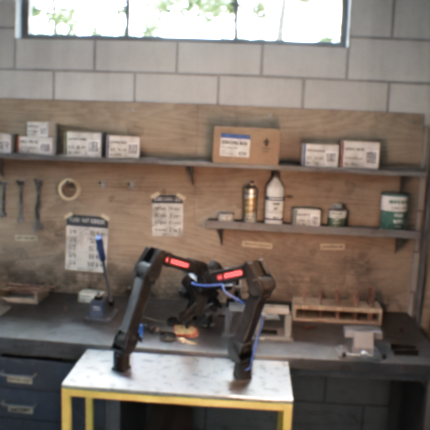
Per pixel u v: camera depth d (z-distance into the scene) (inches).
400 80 115.66
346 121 116.60
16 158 114.58
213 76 118.35
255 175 119.33
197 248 122.18
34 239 124.54
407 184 117.29
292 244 120.60
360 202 118.46
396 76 115.61
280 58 116.84
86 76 120.18
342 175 118.03
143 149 120.34
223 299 123.18
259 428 127.33
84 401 101.07
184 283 94.49
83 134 114.36
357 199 118.43
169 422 115.05
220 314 114.81
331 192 118.64
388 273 119.90
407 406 121.09
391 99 116.23
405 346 100.10
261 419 127.02
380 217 115.12
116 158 113.15
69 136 114.52
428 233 117.92
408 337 106.64
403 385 123.70
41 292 118.40
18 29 121.48
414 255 119.95
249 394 83.87
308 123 117.21
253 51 117.09
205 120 118.65
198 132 119.06
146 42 118.41
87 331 103.89
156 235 122.44
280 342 102.37
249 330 87.20
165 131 119.53
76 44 119.50
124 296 125.00
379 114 115.93
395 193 114.72
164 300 123.42
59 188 121.07
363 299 120.98
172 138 119.61
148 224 122.29
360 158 111.01
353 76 116.22
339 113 116.50
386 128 116.18
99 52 119.36
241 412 127.14
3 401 101.61
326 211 119.21
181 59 118.30
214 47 117.53
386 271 119.87
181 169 120.29
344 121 116.63
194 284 92.18
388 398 124.30
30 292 123.44
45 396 101.51
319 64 116.45
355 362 95.36
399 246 119.02
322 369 95.93
